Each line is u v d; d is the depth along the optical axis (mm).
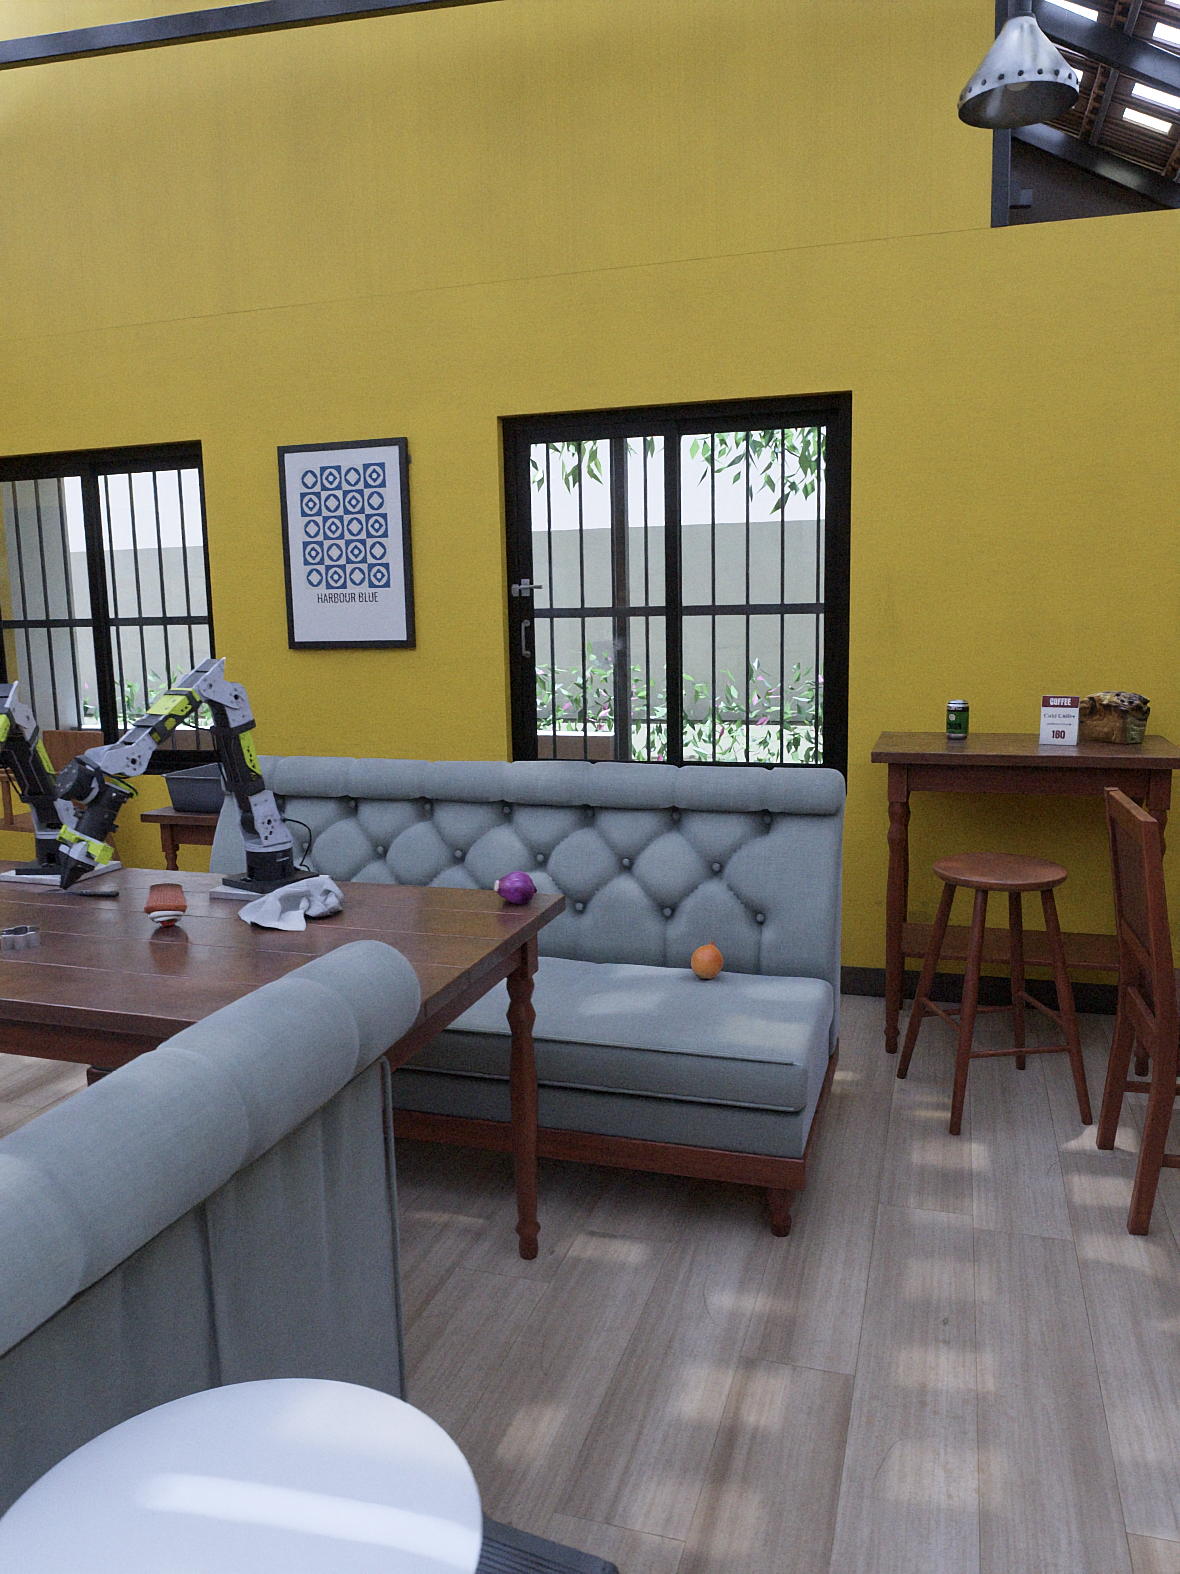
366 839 3192
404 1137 2594
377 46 3849
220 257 4148
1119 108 4734
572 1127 2468
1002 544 3498
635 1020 2486
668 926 2907
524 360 3863
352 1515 780
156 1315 1071
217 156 4090
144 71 4126
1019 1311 2114
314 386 4113
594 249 3735
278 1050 1163
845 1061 3296
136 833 4657
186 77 4080
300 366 4117
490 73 3748
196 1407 896
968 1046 2819
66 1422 961
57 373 4436
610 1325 2103
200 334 4220
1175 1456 1740
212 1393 918
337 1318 1409
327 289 4040
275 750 4395
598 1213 2497
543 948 2993
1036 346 3384
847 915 3820
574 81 3670
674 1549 1592
